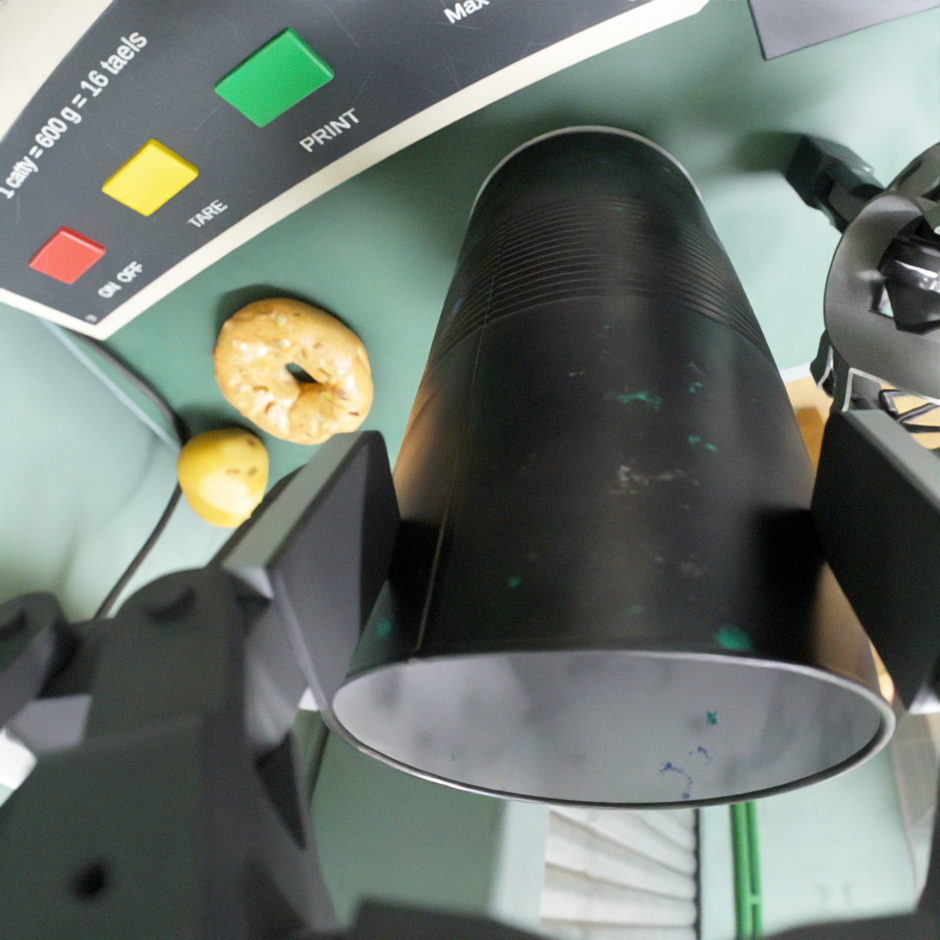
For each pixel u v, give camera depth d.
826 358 0.136
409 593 0.079
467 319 0.129
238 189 0.184
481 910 0.296
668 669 0.146
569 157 0.171
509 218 0.154
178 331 0.298
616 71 0.177
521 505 0.078
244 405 0.293
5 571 0.278
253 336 0.258
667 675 0.145
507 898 0.306
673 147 0.193
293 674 0.060
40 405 0.319
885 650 0.056
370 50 0.140
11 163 0.151
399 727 0.125
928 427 0.108
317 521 0.065
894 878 1.321
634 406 0.086
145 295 0.235
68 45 0.120
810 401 1.132
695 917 1.410
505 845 0.323
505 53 0.144
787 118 0.175
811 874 1.466
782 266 0.218
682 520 0.072
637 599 0.064
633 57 0.172
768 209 0.202
